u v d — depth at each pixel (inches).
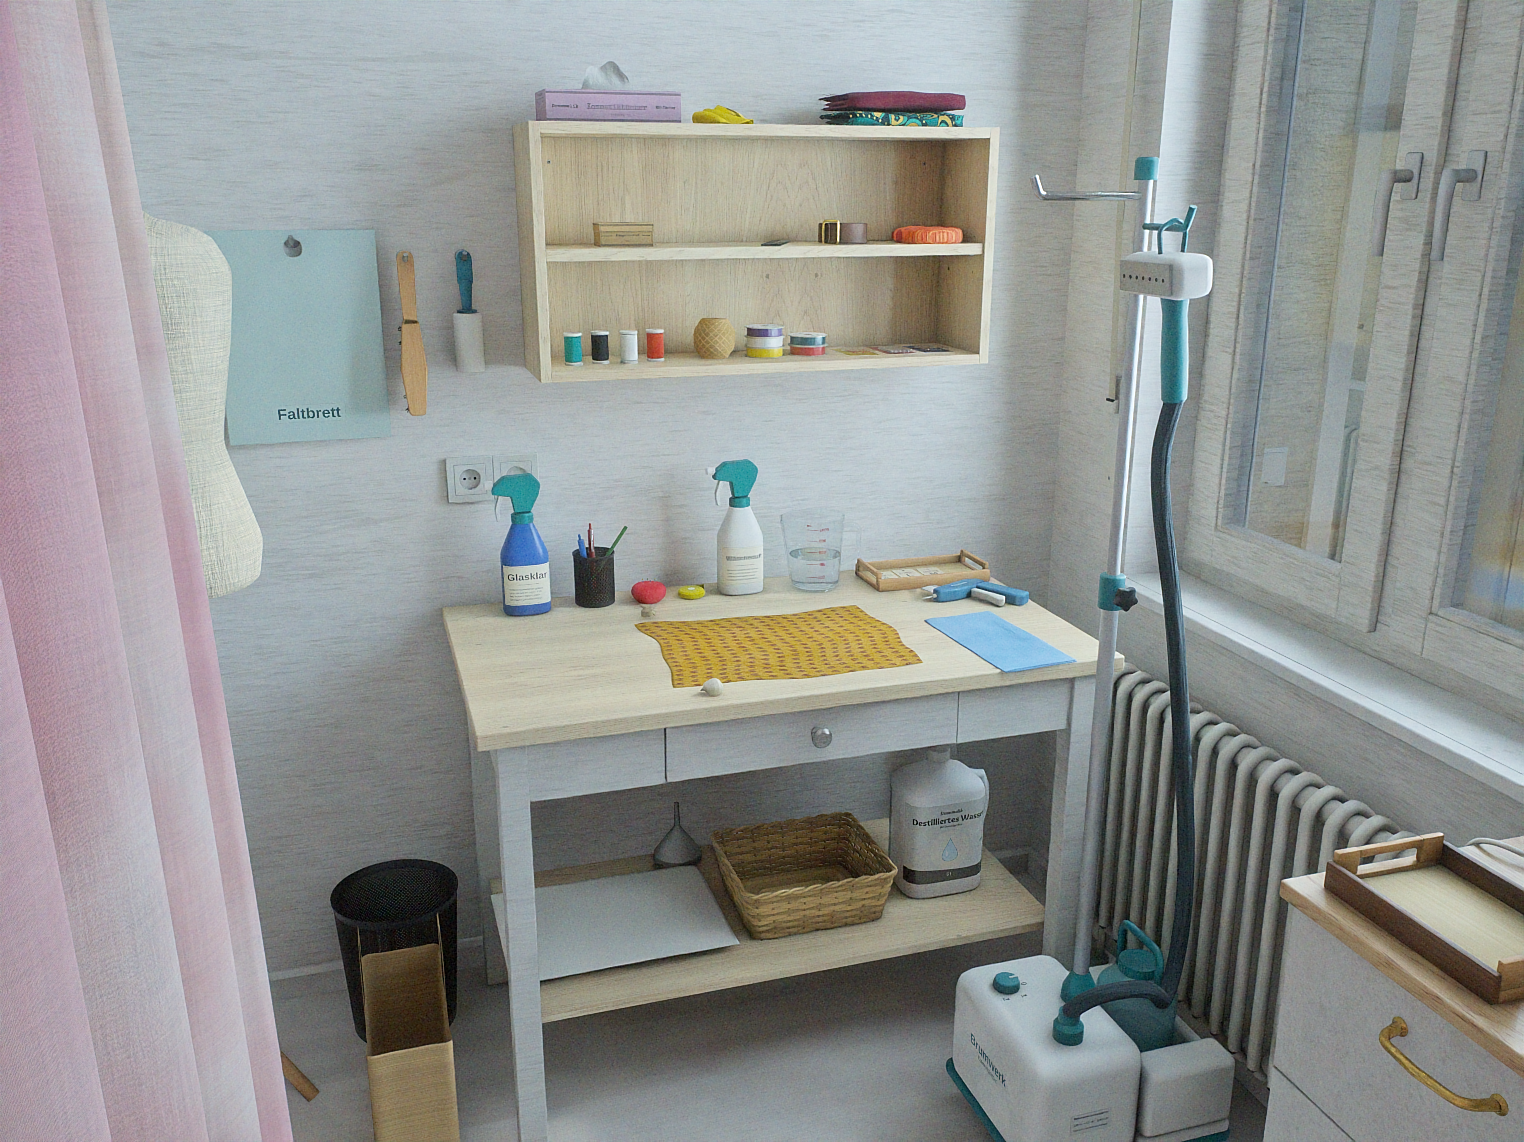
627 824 107.23
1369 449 82.19
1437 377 76.62
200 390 76.74
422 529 95.41
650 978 88.22
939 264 101.60
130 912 20.91
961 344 99.23
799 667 84.88
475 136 89.13
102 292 24.18
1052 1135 78.86
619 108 85.54
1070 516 108.85
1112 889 99.85
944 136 91.09
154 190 84.18
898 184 98.80
